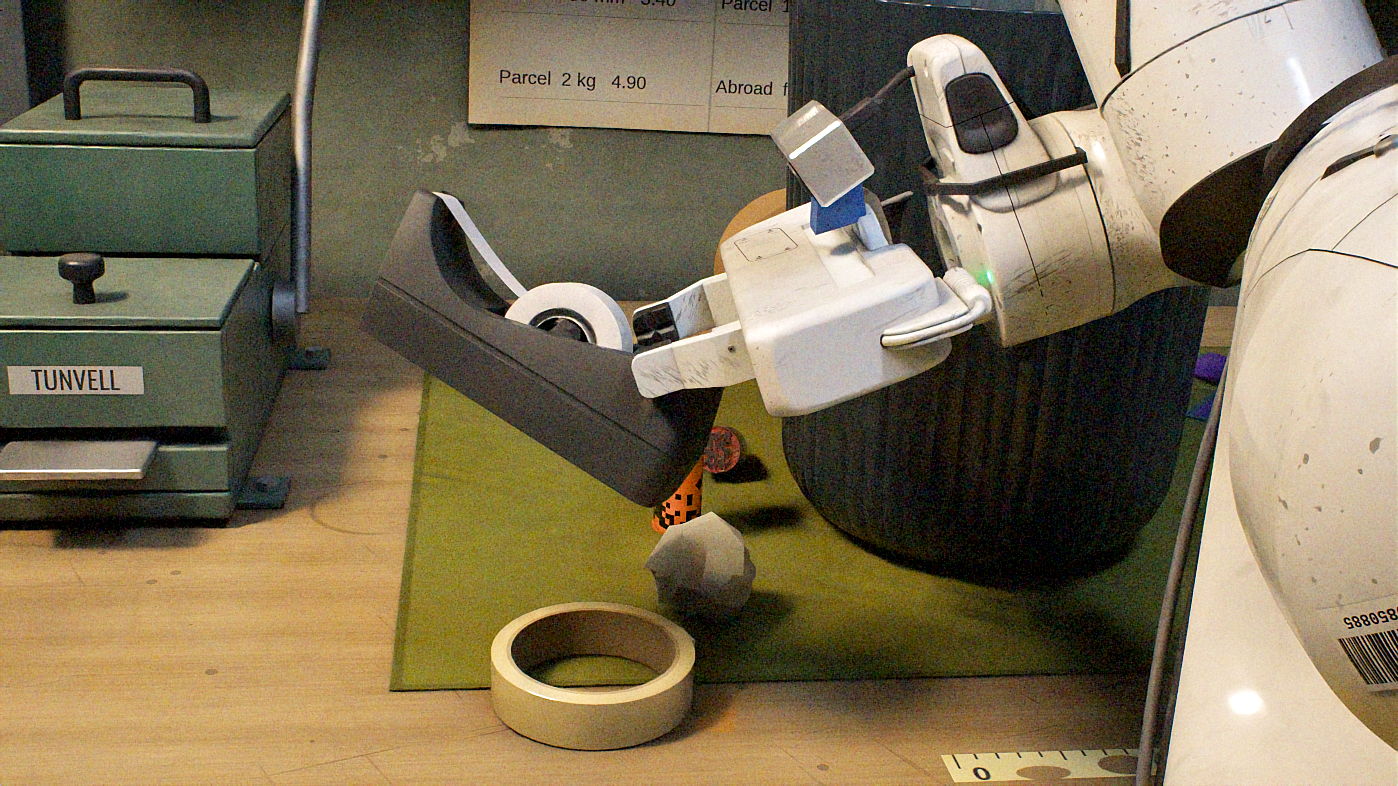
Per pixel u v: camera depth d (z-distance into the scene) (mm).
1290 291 273
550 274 1408
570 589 832
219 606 798
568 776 663
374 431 1053
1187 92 530
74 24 1288
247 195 987
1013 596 849
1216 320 1430
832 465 861
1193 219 542
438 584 831
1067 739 711
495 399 651
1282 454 247
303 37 1065
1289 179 369
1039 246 611
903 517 840
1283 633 369
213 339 852
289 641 766
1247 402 274
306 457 1001
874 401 827
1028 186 609
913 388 813
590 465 642
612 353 640
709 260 1424
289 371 1167
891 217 790
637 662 759
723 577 776
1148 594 859
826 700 735
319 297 1387
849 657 773
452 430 1057
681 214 1407
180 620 782
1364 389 232
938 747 699
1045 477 815
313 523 903
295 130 1065
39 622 773
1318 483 238
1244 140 519
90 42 1294
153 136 968
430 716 705
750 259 681
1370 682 241
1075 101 745
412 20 1322
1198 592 390
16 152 960
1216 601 382
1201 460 446
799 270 633
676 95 1368
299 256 1061
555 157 1375
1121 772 686
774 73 1374
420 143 1356
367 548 873
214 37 1306
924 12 749
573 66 1350
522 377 646
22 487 864
